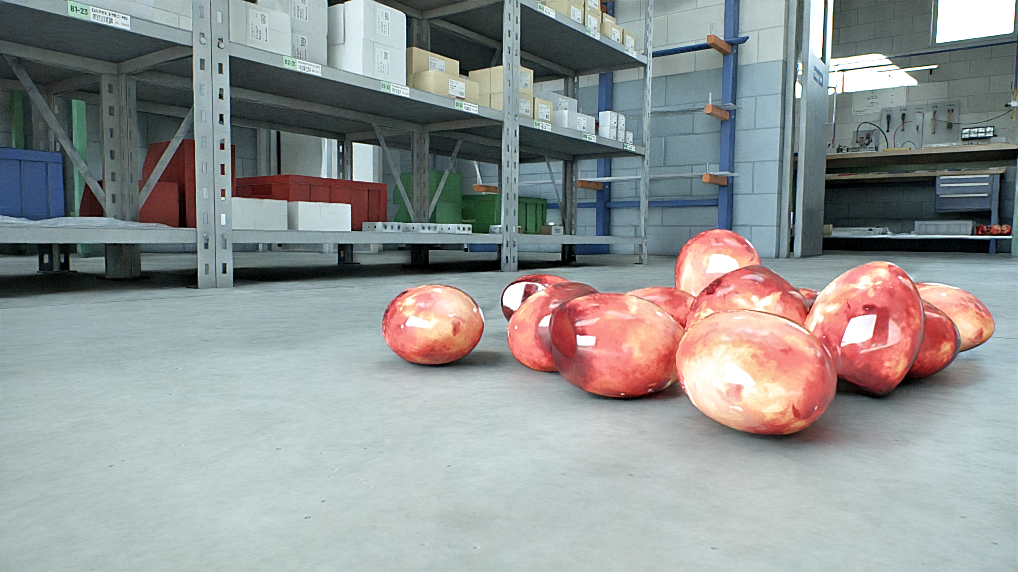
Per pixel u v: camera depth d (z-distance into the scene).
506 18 2.106
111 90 1.584
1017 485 0.305
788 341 0.350
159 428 0.379
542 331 0.520
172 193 1.824
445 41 2.694
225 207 1.393
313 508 0.270
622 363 0.430
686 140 4.516
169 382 0.497
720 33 4.347
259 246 4.489
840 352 0.456
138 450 0.340
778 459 0.337
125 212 1.593
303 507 0.271
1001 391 0.498
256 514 0.264
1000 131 7.724
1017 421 0.415
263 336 0.728
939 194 7.580
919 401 0.464
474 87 2.060
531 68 3.107
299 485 0.295
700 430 0.387
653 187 4.671
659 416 0.417
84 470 0.310
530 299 0.551
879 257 4.867
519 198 2.986
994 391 0.498
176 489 0.289
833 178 8.087
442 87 1.950
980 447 0.361
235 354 0.617
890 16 8.305
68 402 0.435
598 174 4.798
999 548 0.242
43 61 1.454
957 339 0.521
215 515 0.262
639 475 0.312
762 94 4.214
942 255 5.930
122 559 0.226
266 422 0.394
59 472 0.308
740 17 4.268
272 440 0.359
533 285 0.706
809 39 4.203
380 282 1.609
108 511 0.265
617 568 0.224
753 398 0.337
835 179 8.076
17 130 3.359
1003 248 7.763
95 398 0.446
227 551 0.233
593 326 0.437
